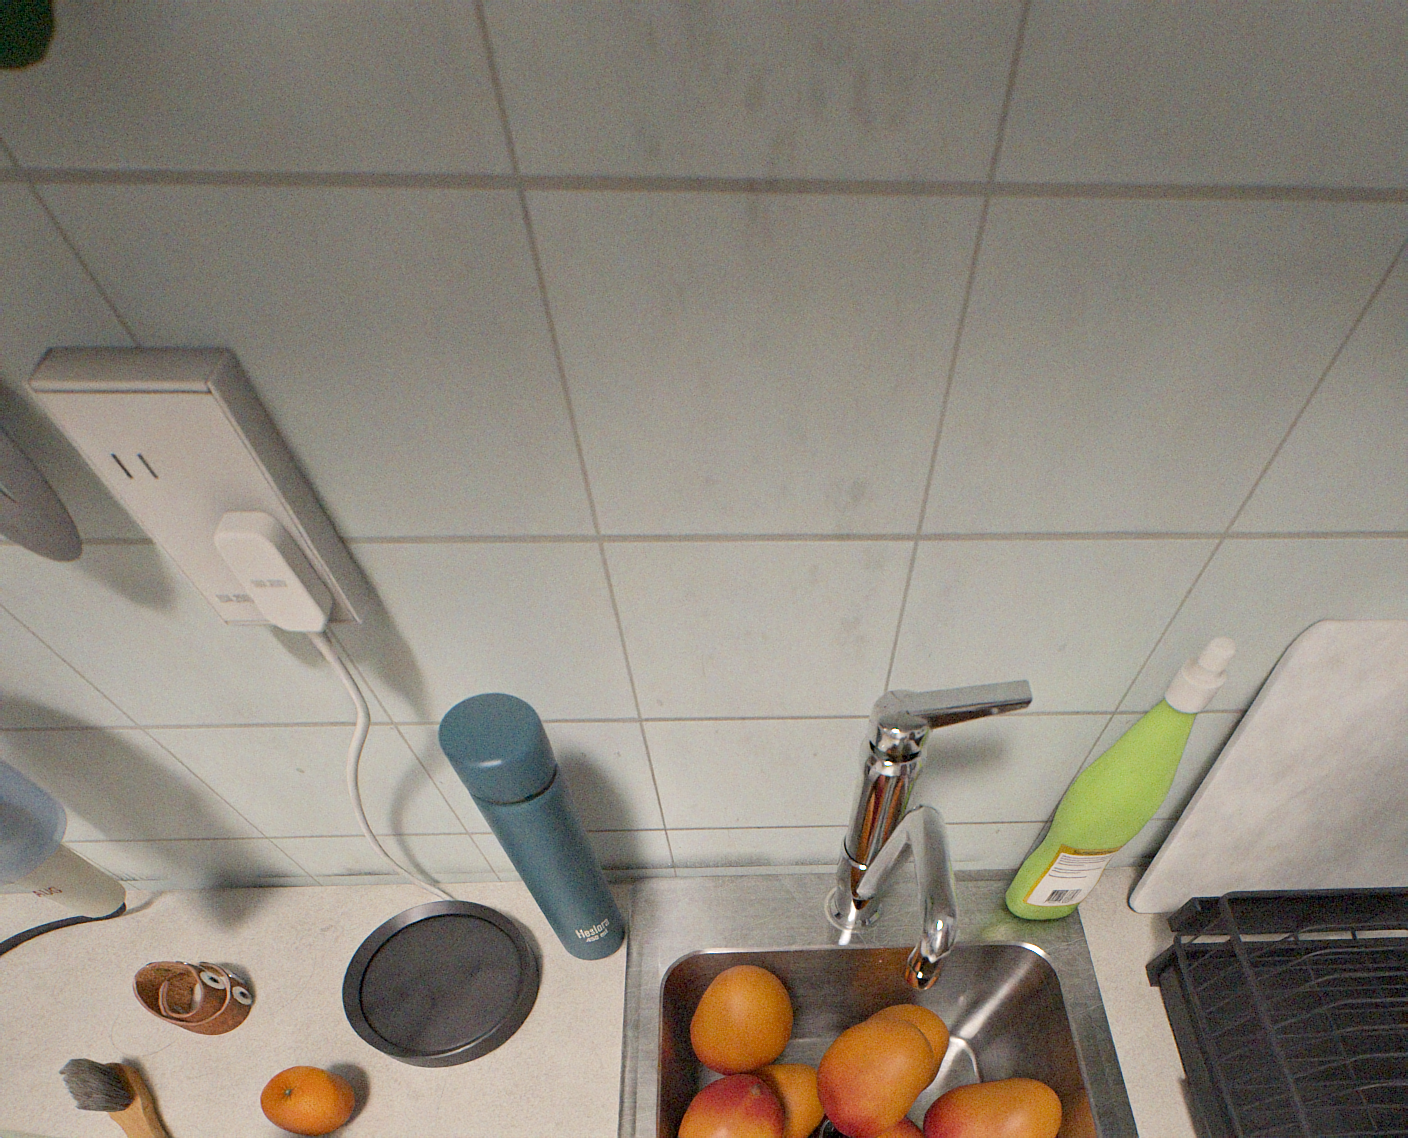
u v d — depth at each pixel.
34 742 0.386
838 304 0.226
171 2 0.168
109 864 0.497
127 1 0.168
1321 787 0.428
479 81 0.181
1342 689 0.372
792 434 0.260
